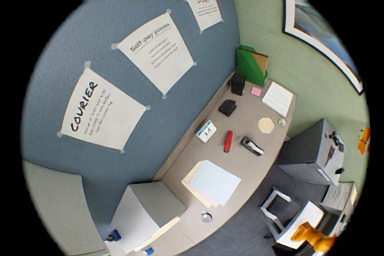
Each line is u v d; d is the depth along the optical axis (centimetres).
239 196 53.7
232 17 30.3
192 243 50.7
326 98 25.9
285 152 104.7
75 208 9.7
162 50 25.9
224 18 28.8
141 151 46.9
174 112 51.0
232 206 53.1
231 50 52.9
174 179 71.9
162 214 42.4
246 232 99.0
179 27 22.7
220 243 104.4
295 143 85.8
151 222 34.6
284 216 83.5
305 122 64.2
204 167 66.8
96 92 17.9
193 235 53.3
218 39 38.9
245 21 31.6
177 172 72.7
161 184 70.1
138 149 44.6
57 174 9.6
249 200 117.5
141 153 47.6
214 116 75.2
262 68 52.2
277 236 35.0
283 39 25.7
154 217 37.0
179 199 66.0
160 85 35.3
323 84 22.4
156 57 26.4
